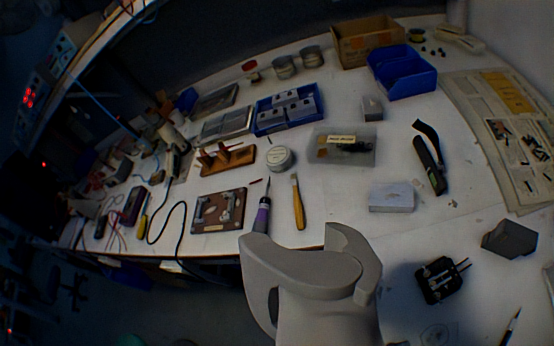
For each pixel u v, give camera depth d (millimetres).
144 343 721
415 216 378
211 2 713
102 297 1530
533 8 256
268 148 636
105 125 1206
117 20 430
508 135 367
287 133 646
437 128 471
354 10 759
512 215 285
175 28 785
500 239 235
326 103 669
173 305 1284
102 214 815
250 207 533
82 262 1657
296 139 618
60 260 2316
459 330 227
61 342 1269
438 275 273
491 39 531
